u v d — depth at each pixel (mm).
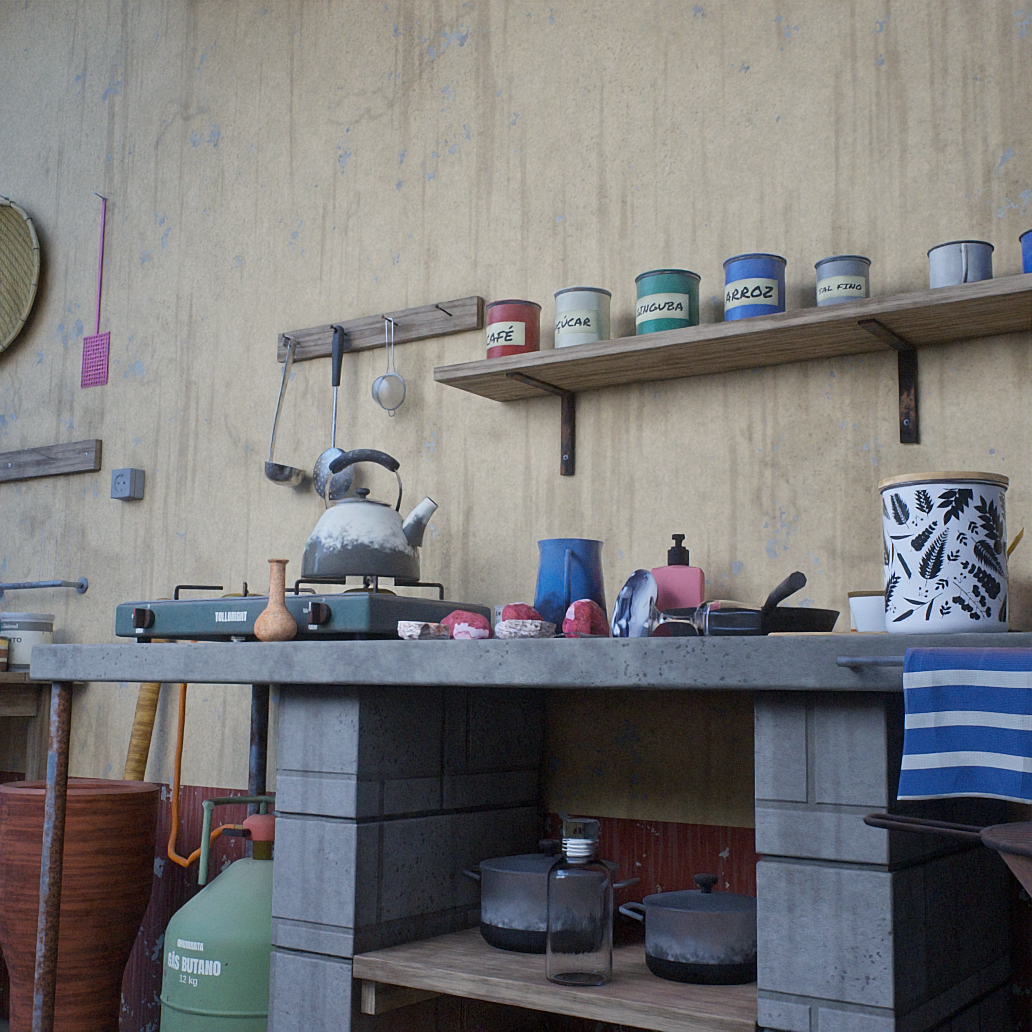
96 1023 2389
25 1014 2364
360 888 1847
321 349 2655
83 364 3121
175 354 2939
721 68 2230
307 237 2745
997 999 1725
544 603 2005
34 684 2908
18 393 3254
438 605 2114
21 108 3386
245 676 1919
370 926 1859
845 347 1995
